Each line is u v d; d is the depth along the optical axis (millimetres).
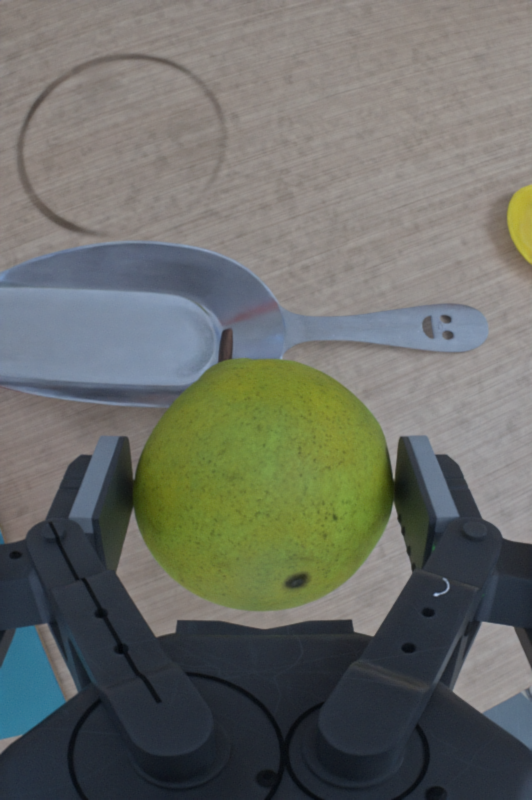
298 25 338
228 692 98
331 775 83
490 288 306
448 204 316
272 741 89
